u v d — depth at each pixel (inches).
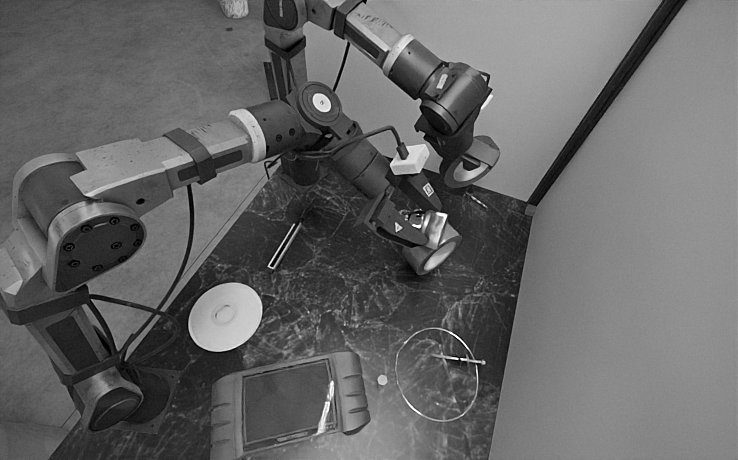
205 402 21.64
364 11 17.40
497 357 23.95
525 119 25.72
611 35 19.79
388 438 20.99
